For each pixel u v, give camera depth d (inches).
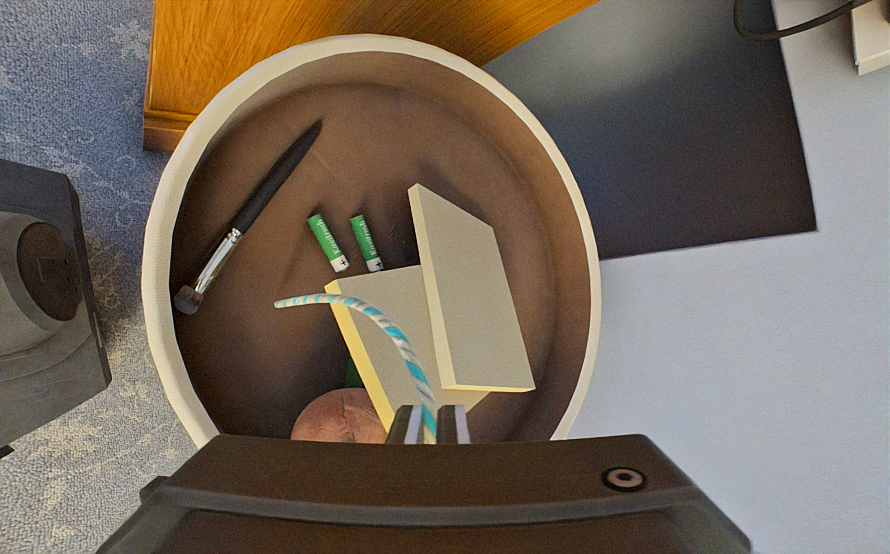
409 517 2.33
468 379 10.12
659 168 28.05
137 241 24.46
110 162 23.48
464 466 2.87
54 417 16.21
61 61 22.07
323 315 11.34
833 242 11.19
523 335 16.27
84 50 22.79
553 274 17.66
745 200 23.55
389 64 12.12
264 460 2.82
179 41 16.06
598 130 31.71
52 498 20.18
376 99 13.01
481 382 10.52
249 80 8.46
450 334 10.32
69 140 22.02
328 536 2.17
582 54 32.22
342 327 8.56
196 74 18.96
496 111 14.72
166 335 7.16
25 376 15.76
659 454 2.88
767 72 21.70
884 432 10.34
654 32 27.16
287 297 10.75
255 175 10.42
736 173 23.86
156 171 25.46
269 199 10.26
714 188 25.09
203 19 14.96
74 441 20.95
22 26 21.33
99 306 22.61
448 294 11.01
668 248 27.86
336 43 9.97
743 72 22.78
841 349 11.06
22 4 21.48
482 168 15.72
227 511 2.27
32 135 20.97
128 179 24.21
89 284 19.50
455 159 14.91
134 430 23.10
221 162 9.85
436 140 14.44
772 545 12.35
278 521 2.26
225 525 2.16
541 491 2.52
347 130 12.27
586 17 31.52
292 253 10.94
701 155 25.59
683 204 26.86
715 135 24.70
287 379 10.51
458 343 10.44
